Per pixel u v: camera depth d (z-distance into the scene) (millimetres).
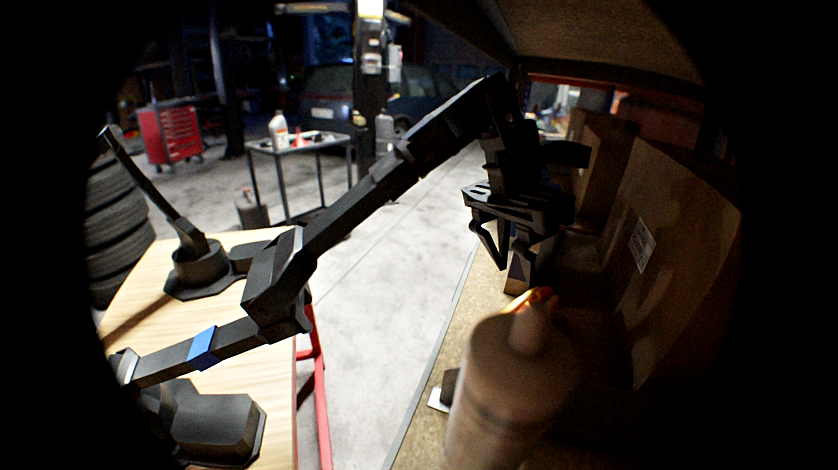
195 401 379
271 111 10553
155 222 2544
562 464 245
